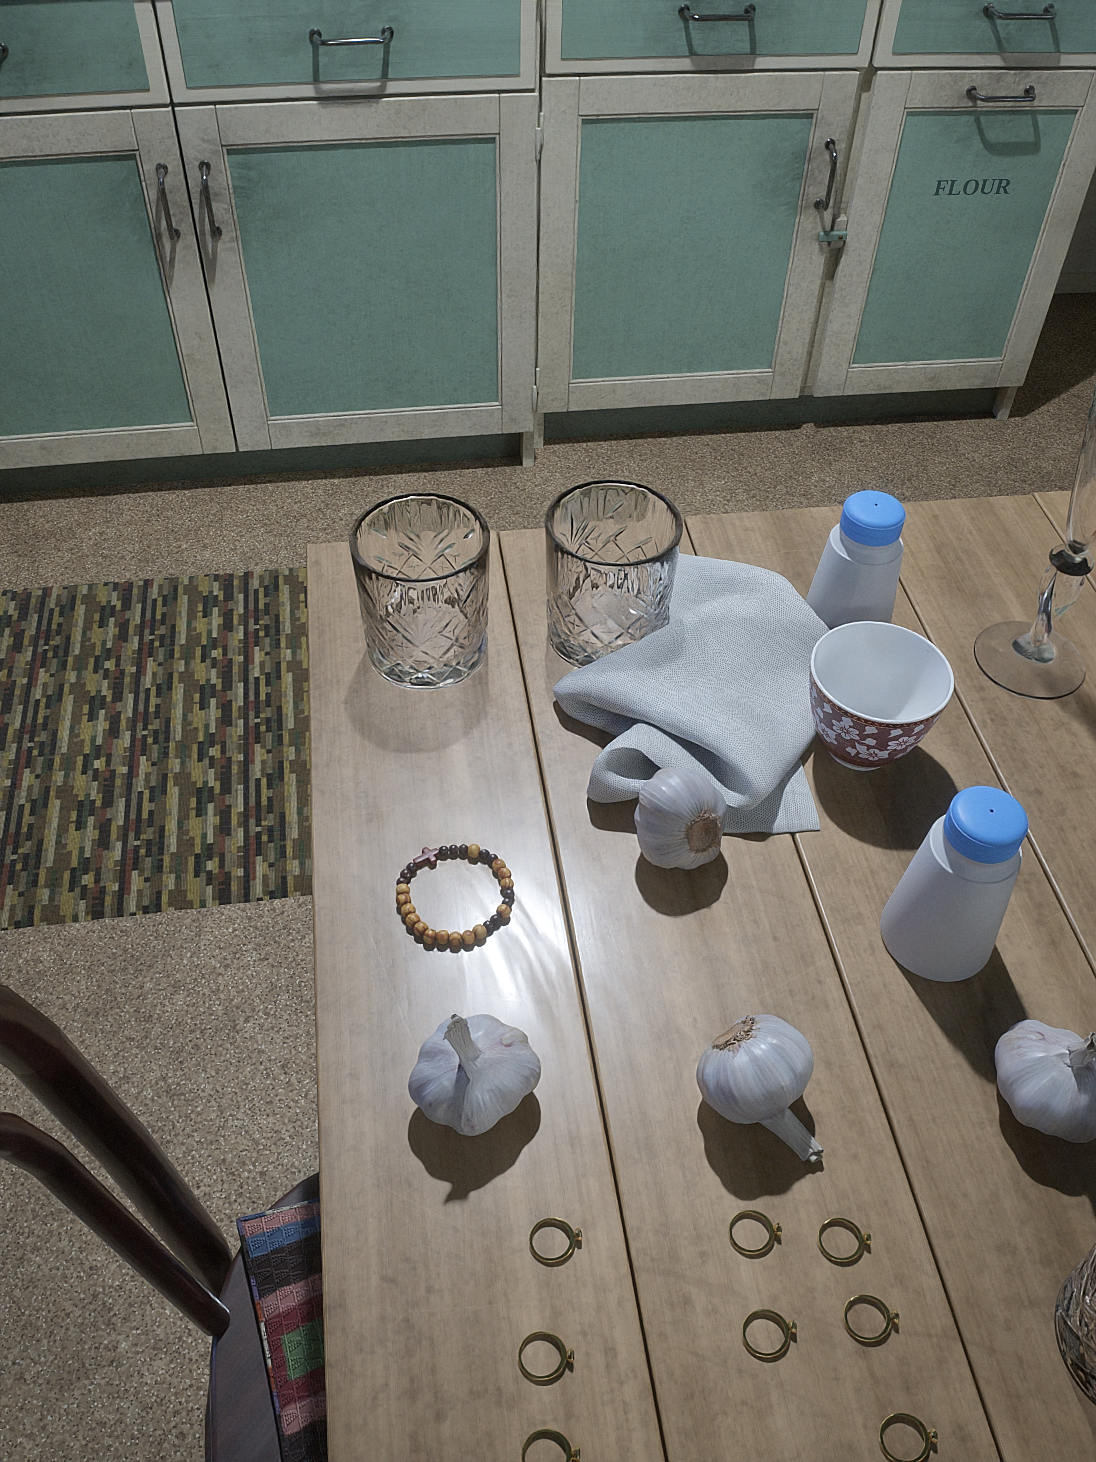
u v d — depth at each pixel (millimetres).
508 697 791
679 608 839
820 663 746
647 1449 504
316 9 1585
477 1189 577
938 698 730
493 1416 511
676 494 2167
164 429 2021
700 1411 514
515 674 805
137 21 1564
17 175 1691
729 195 1927
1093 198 2550
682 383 2166
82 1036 1441
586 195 1894
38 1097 662
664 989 651
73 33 1561
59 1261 1267
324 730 768
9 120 1629
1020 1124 604
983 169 1952
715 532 909
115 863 1604
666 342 2108
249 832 1643
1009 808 598
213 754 1733
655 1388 521
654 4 1691
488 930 670
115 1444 1153
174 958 1516
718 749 718
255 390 1992
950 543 908
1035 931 681
